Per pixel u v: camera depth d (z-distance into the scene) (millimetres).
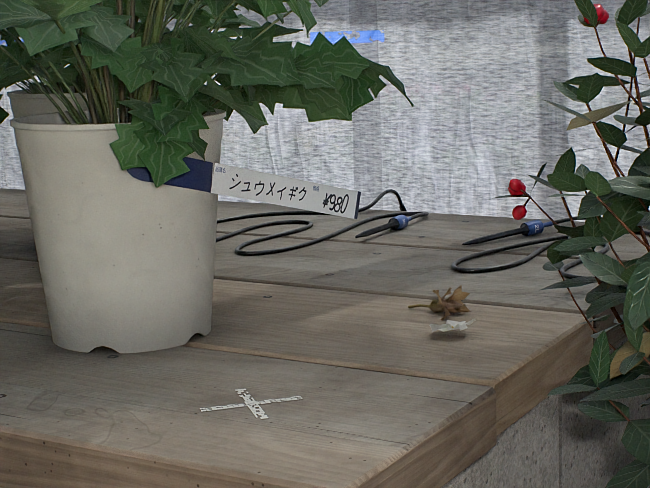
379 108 1709
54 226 840
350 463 628
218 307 978
